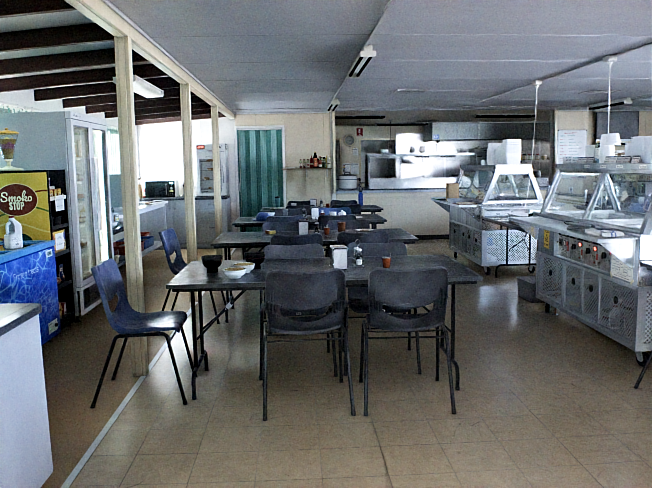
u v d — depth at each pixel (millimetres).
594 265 4751
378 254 4561
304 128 11154
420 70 6364
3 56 4807
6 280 4190
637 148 4527
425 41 4845
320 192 11311
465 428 3287
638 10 3844
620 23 4218
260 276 3725
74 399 3789
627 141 11476
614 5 3724
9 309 2479
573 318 5537
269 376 4175
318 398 3763
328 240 5439
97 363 4498
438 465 2886
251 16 3926
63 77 5763
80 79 5774
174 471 2869
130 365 4446
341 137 15212
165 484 2749
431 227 11493
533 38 4752
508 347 4717
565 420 3349
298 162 11224
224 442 3174
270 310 3488
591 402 3589
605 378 3981
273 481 2768
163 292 7057
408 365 4349
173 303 6081
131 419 3478
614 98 9339
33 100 6571
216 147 8640
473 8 3807
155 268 8761
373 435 3229
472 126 14340
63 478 2802
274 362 4473
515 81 7310
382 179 11341
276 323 3526
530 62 5905
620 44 4991
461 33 4553
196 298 6513
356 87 7712
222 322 5651
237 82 7026
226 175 10798
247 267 3822
